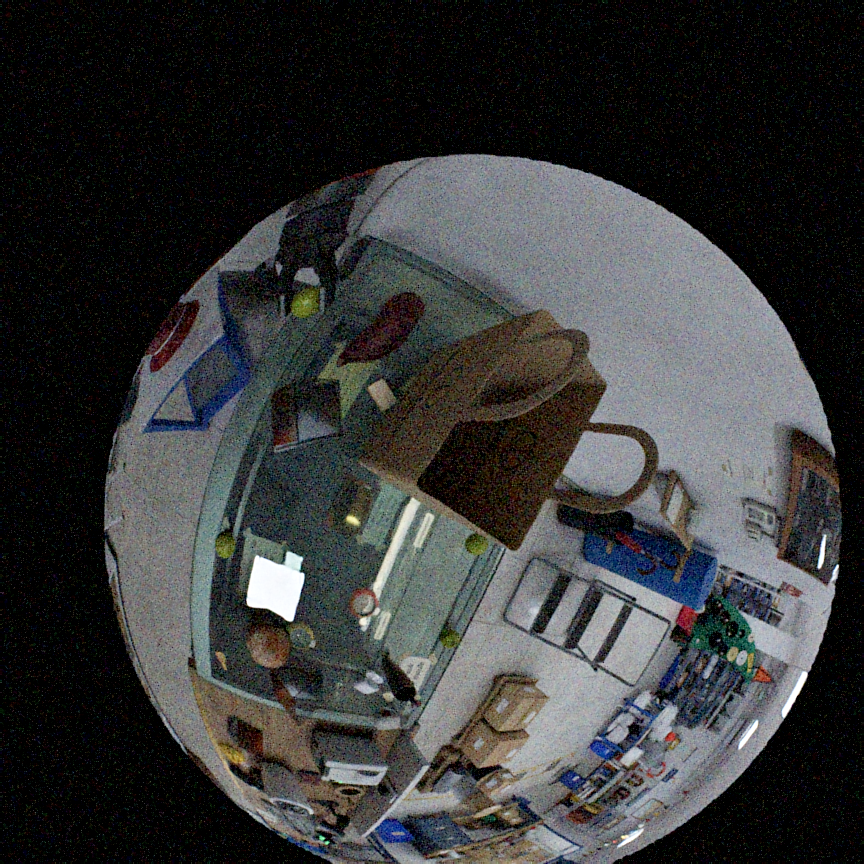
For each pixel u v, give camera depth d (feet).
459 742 7.063
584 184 0.343
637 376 2.032
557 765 12.224
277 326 3.250
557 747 11.024
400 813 7.588
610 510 0.948
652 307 1.199
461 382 1.090
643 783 14.198
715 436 2.017
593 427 1.168
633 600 5.812
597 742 13.190
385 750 2.370
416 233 1.253
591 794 17.136
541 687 8.473
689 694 15.594
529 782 11.456
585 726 11.685
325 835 1.631
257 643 1.370
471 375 1.058
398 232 1.247
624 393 2.394
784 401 0.850
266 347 3.290
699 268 0.565
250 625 1.416
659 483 3.571
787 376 0.614
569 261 1.180
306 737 1.914
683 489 3.418
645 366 1.843
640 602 10.292
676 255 0.606
